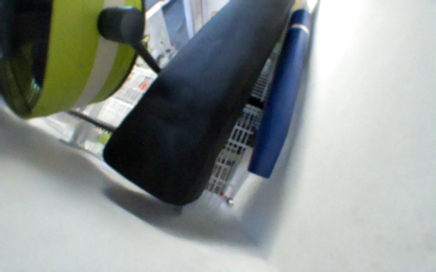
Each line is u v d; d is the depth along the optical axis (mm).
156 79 327
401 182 103
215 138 288
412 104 112
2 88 255
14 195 101
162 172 248
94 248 114
